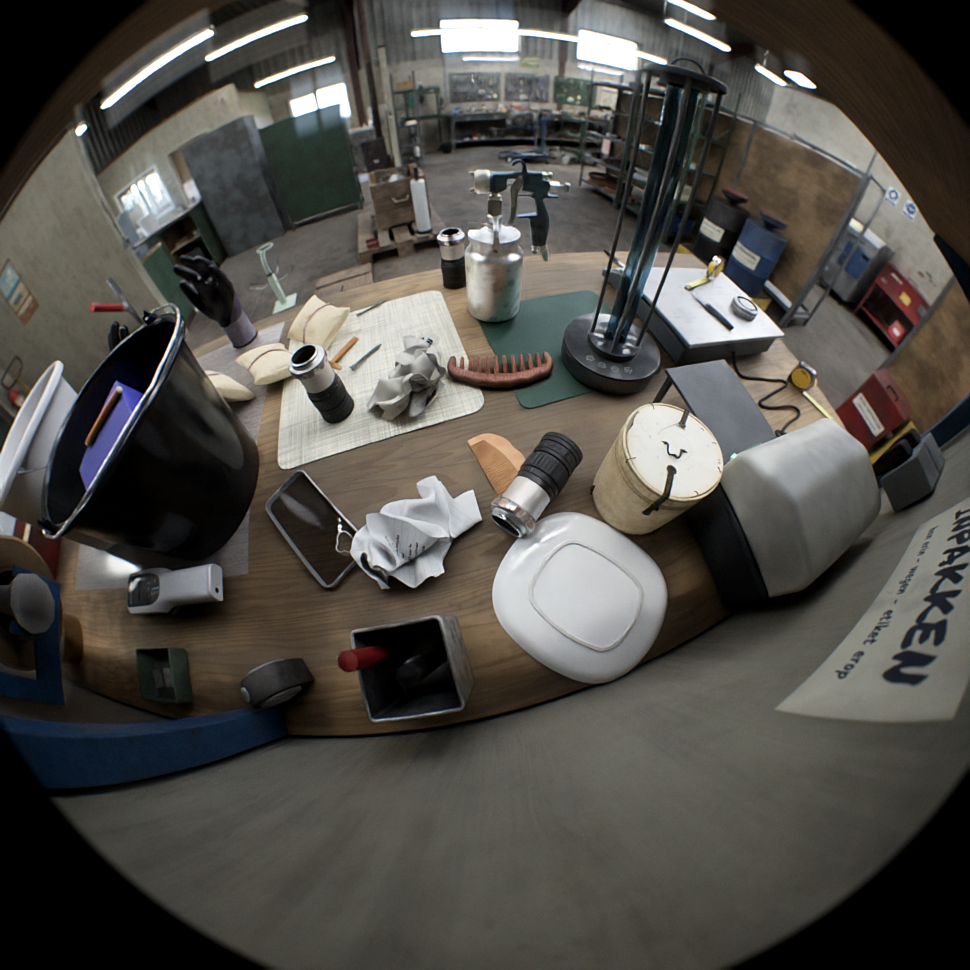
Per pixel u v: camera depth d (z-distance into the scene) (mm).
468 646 299
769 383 488
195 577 263
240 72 2206
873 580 134
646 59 3780
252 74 2399
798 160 1140
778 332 473
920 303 1379
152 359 296
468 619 313
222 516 319
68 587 243
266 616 300
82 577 265
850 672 70
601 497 348
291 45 2217
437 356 430
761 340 483
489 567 342
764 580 235
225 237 2707
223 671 255
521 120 3796
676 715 147
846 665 77
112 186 1581
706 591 317
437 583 333
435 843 74
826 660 95
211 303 450
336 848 62
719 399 369
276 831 63
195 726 125
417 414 425
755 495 242
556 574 322
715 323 467
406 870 53
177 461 235
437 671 282
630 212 3111
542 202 386
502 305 509
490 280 464
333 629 301
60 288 829
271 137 1983
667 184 227
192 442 255
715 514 304
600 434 428
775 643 168
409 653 291
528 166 4265
